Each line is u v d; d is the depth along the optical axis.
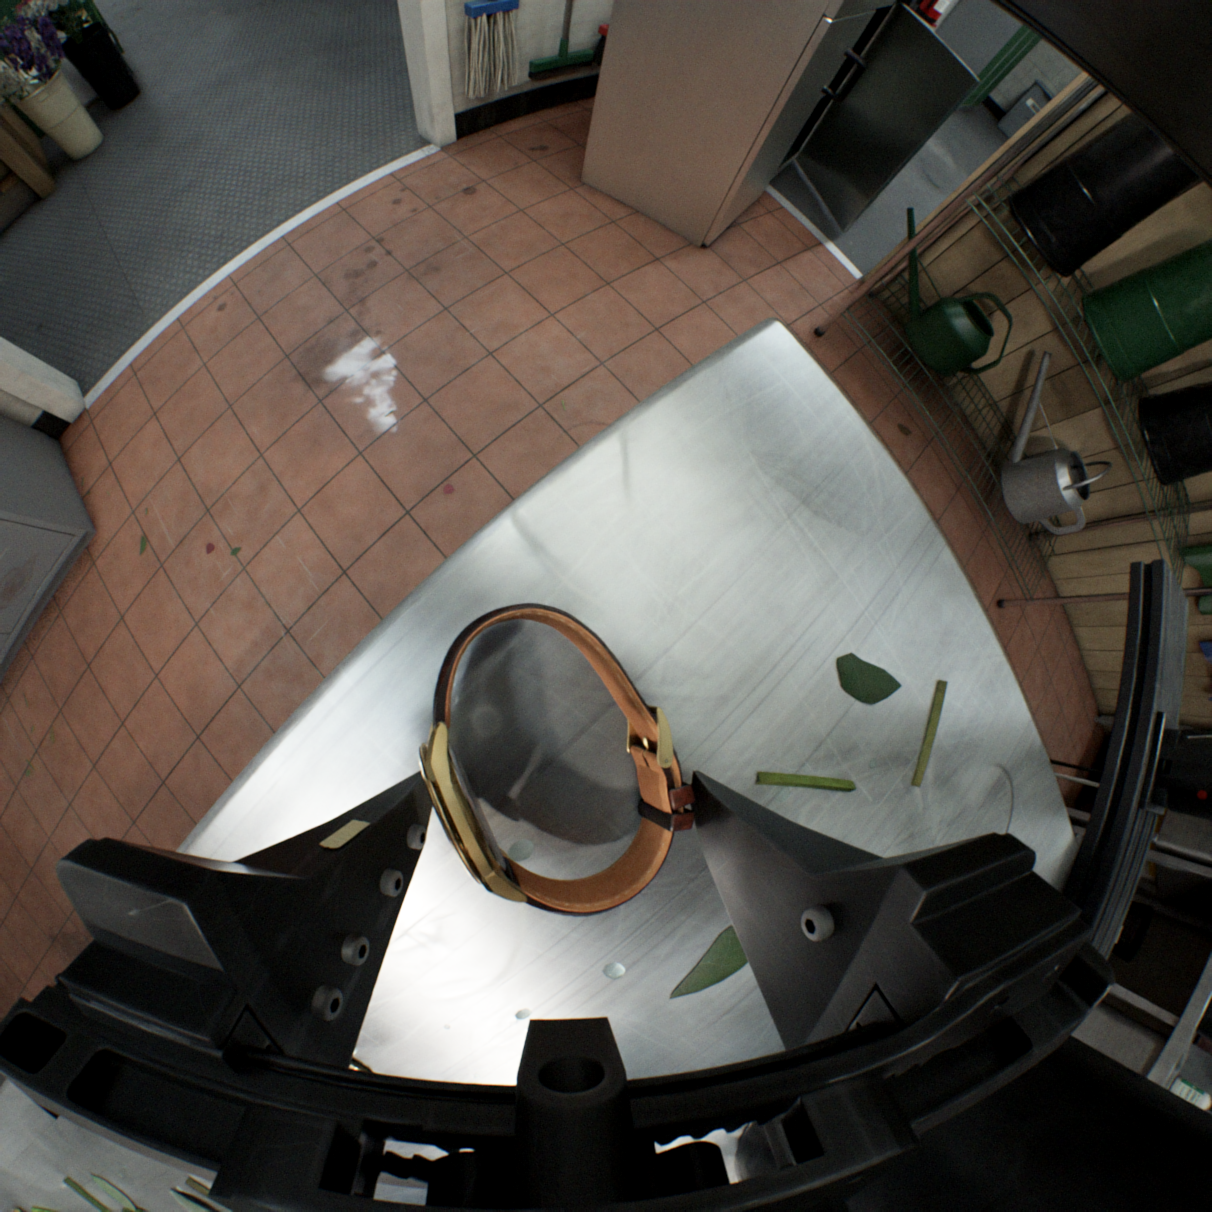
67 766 0.643
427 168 0.942
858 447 0.156
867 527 0.155
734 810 0.093
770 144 0.759
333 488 0.879
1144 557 0.990
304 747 0.110
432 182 0.945
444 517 0.935
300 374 0.861
